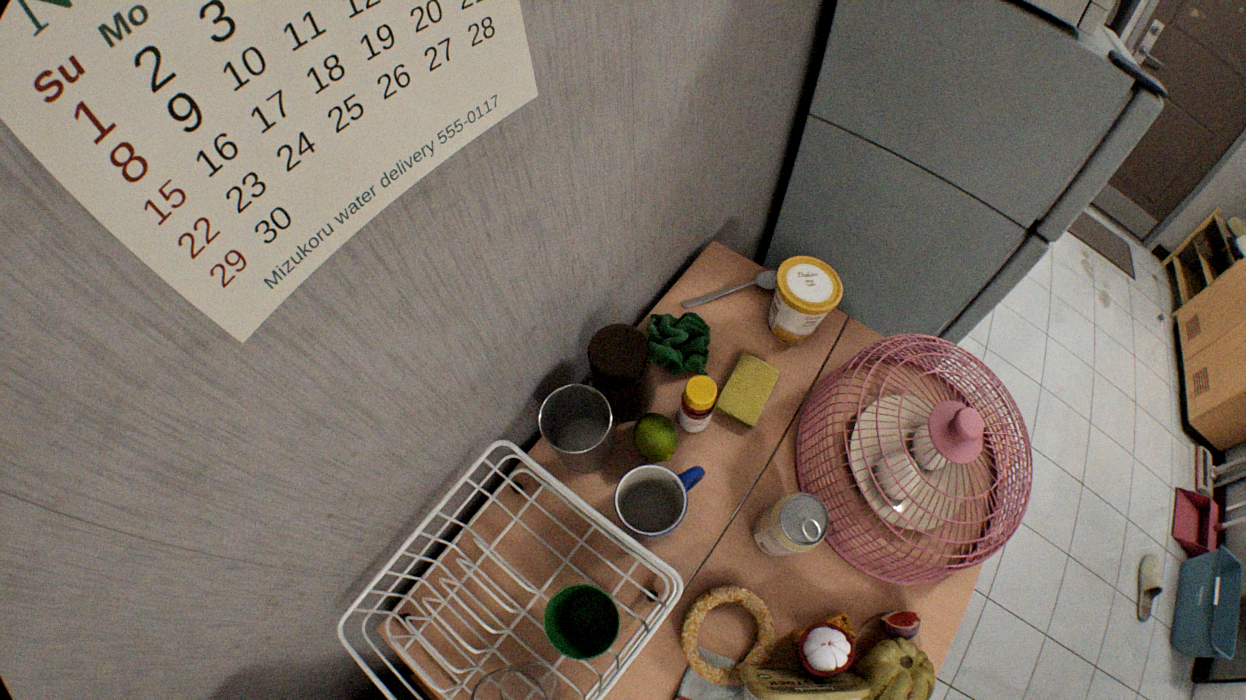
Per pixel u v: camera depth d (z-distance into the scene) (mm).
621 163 440
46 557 115
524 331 462
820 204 943
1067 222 568
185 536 206
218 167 149
